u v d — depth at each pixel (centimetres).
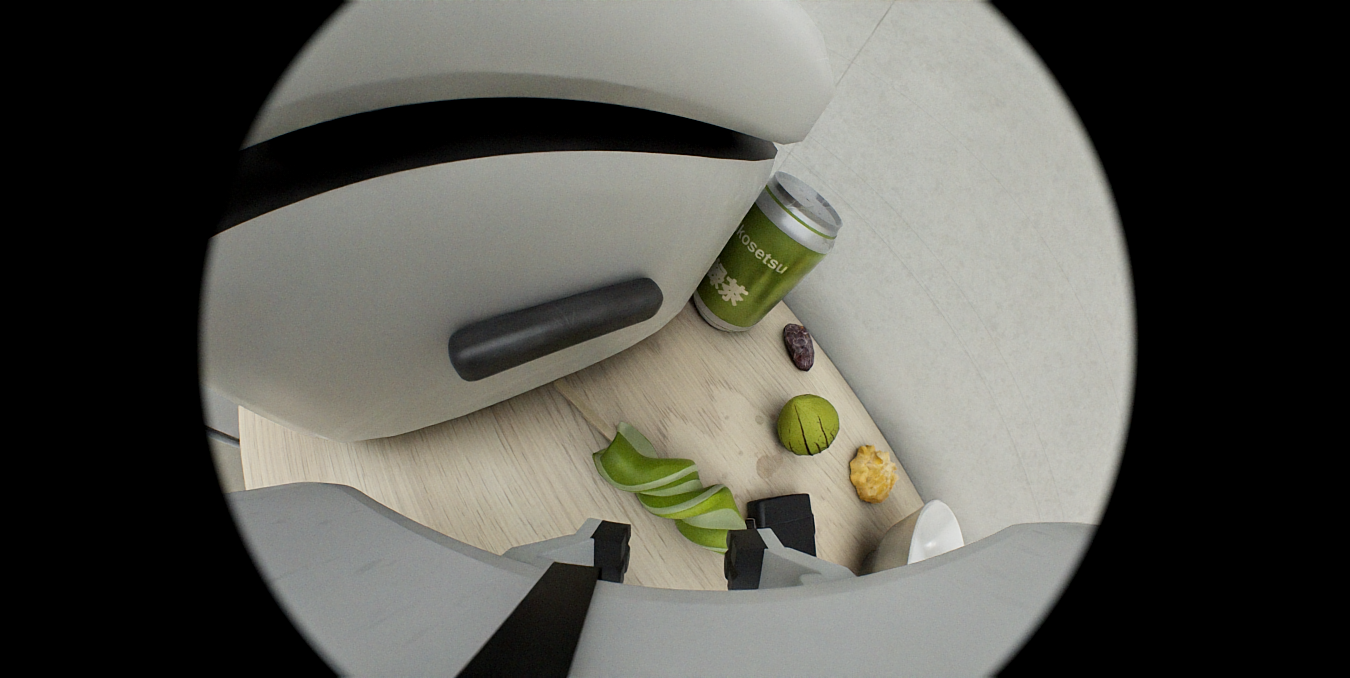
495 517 11.6
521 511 12.2
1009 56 5.6
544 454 14.2
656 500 13.1
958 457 19.0
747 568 6.6
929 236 16.6
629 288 9.0
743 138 9.9
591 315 8.1
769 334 25.8
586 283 8.4
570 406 16.2
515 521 11.9
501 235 5.1
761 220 15.5
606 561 6.9
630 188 6.2
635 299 9.0
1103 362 6.9
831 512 18.3
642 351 19.9
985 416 16.3
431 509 10.4
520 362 7.5
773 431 20.4
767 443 19.7
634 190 6.3
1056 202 7.8
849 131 17.7
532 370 11.1
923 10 8.0
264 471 6.0
